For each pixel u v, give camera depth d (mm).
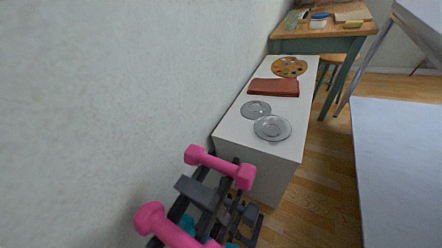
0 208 174
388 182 682
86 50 207
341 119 1272
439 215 573
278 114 593
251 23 697
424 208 595
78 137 223
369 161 764
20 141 175
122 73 255
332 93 1083
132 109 287
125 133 286
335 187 906
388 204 625
